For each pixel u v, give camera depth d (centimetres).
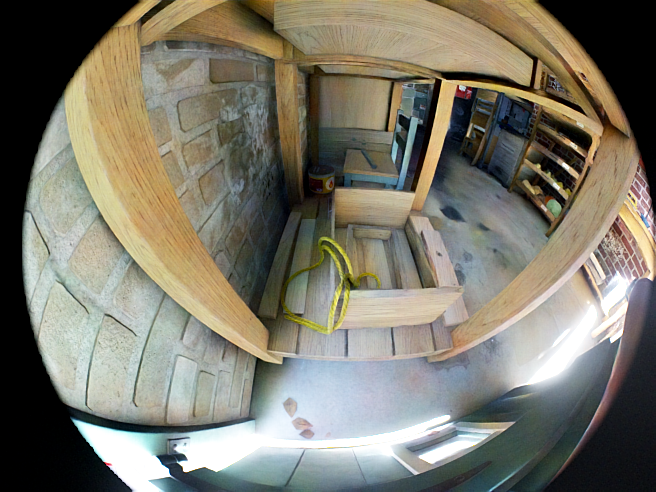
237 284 42.2
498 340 52.8
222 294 22.8
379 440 34.4
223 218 35.0
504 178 156.9
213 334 30.2
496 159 164.7
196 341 24.5
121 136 5.4
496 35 8.9
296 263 56.3
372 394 45.0
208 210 29.9
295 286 50.8
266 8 13.8
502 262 81.5
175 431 10.8
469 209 115.8
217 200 32.6
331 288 33.6
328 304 48.3
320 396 44.4
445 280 49.2
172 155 17.9
